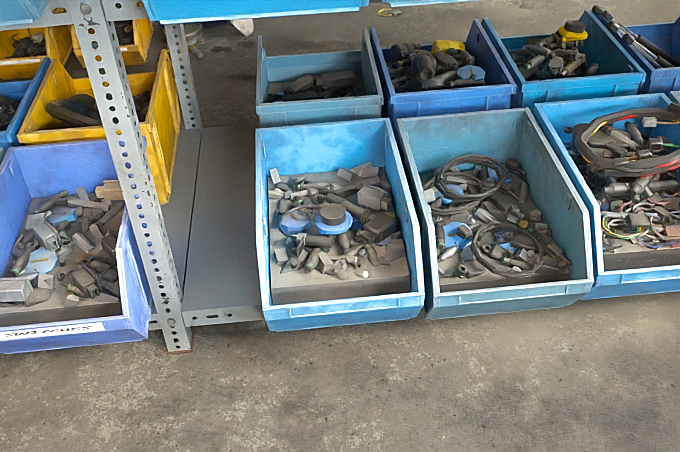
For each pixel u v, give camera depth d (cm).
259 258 111.0
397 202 128.0
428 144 139.4
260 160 127.4
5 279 116.5
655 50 169.6
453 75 155.9
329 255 120.7
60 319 118.8
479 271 120.5
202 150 167.7
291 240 124.0
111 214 134.6
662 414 118.8
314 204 133.1
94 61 97.1
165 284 123.2
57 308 117.2
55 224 131.8
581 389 123.4
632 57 153.5
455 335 134.0
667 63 158.8
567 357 128.9
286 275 119.4
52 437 120.8
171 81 172.0
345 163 141.3
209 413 123.1
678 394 121.7
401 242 121.4
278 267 121.0
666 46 183.4
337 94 169.5
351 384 126.4
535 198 134.9
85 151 135.6
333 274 118.9
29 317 117.9
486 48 159.9
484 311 121.7
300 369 129.5
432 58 158.5
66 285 120.6
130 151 106.3
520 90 145.7
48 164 136.6
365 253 121.0
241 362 131.4
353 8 83.9
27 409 125.5
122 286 111.1
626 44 155.7
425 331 135.1
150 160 144.8
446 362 129.2
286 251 124.0
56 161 136.4
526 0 249.8
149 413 123.6
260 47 162.2
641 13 237.5
